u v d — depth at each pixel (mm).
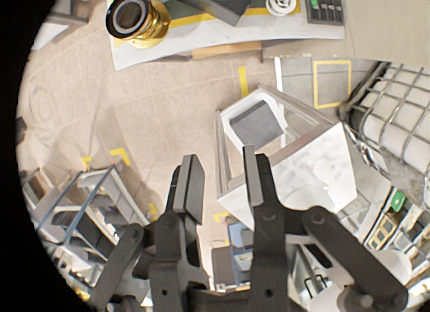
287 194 488
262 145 1125
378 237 2631
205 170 1395
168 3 253
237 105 1097
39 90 692
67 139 959
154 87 1047
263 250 52
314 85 1307
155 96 1073
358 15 293
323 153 456
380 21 243
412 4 156
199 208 85
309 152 443
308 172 471
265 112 1038
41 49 570
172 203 74
